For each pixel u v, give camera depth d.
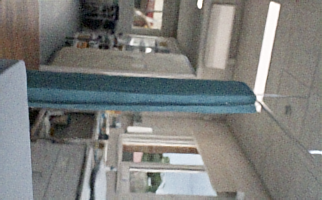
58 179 2.707
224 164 4.181
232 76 5.325
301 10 3.398
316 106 3.064
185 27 9.442
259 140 4.223
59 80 2.881
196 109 2.836
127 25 10.665
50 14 5.673
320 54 3.047
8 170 0.078
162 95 2.764
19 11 3.937
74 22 8.676
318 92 3.045
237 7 5.011
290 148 3.472
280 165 3.660
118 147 4.444
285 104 3.627
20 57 4.082
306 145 3.188
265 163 4.022
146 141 4.832
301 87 3.332
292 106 3.481
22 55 4.161
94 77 2.993
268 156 3.955
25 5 4.168
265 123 4.082
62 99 2.689
